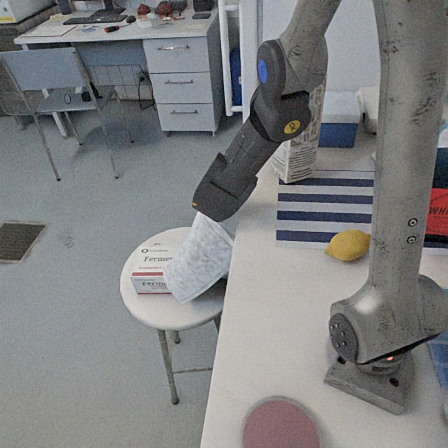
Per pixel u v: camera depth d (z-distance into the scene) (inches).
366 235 21.33
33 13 97.75
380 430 15.35
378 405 15.89
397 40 9.18
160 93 94.65
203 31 80.83
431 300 13.87
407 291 13.04
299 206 26.24
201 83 90.94
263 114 18.83
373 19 35.09
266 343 18.68
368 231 23.86
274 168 28.83
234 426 15.93
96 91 84.38
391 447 14.87
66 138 109.78
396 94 9.89
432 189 19.87
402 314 13.32
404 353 14.72
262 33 37.68
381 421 15.60
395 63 9.55
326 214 25.39
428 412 15.71
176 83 90.18
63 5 102.36
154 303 34.07
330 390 16.71
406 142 10.32
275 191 27.79
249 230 24.89
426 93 9.56
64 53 71.57
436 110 9.86
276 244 23.68
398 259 12.35
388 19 9.06
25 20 94.73
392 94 9.98
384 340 13.40
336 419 15.80
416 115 9.88
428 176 10.87
